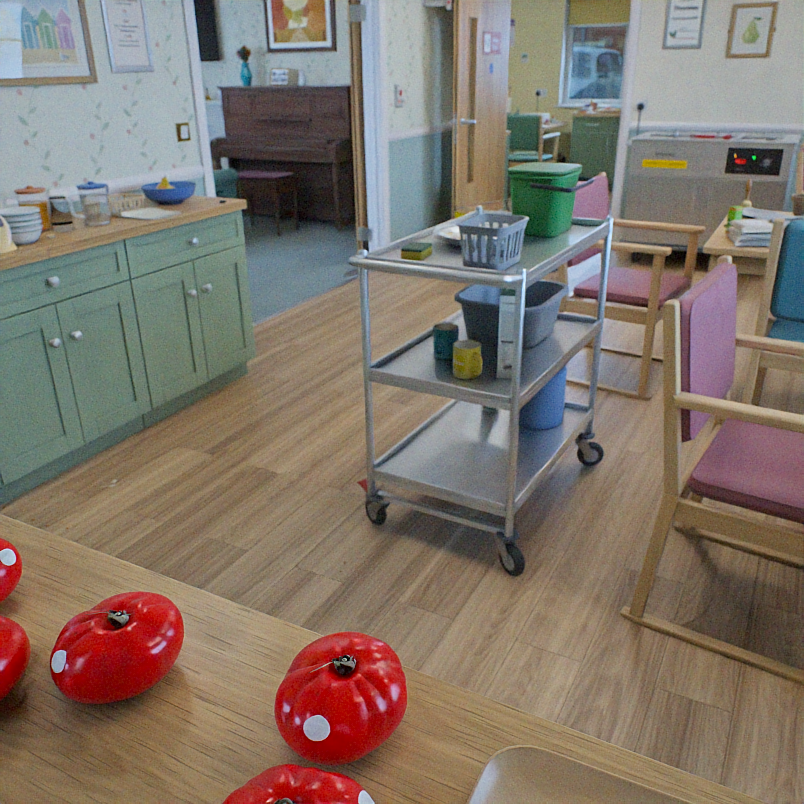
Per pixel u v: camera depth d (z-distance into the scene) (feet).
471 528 8.201
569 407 9.296
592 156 28.742
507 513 7.157
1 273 8.060
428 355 7.872
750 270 9.609
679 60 18.597
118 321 9.611
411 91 18.236
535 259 6.945
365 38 16.656
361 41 17.094
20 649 2.044
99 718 2.036
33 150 9.825
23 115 9.616
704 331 5.931
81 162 10.492
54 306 8.710
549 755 1.831
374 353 13.215
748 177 16.625
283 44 23.448
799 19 17.167
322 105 22.297
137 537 8.152
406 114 18.224
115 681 1.977
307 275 18.204
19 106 9.547
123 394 9.905
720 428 6.974
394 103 17.636
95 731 1.996
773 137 16.785
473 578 7.405
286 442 10.149
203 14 24.156
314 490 8.990
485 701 2.067
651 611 6.919
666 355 5.762
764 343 6.904
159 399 10.464
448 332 7.631
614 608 6.965
